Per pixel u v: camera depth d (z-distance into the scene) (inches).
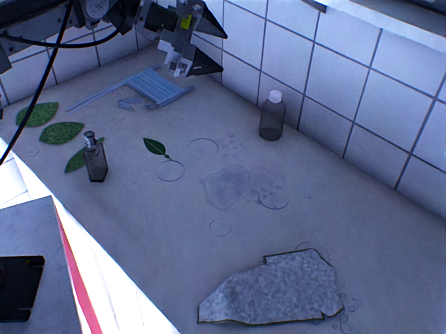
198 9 31.42
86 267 52.49
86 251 47.72
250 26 44.84
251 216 38.52
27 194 57.67
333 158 44.14
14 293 30.53
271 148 44.95
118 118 47.74
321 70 40.89
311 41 40.17
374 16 24.13
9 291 30.63
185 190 40.49
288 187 41.13
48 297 30.81
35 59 48.50
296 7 39.48
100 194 39.86
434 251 36.41
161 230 37.17
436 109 34.44
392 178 40.98
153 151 44.05
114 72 54.13
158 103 49.01
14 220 35.53
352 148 42.78
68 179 41.07
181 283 33.64
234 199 39.88
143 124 47.13
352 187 41.36
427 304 32.96
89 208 38.66
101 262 44.81
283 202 39.78
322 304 31.53
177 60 29.14
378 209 39.50
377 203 40.01
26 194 57.55
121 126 46.79
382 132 39.27
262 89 48.19
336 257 35.72
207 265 34.85
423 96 34.68
